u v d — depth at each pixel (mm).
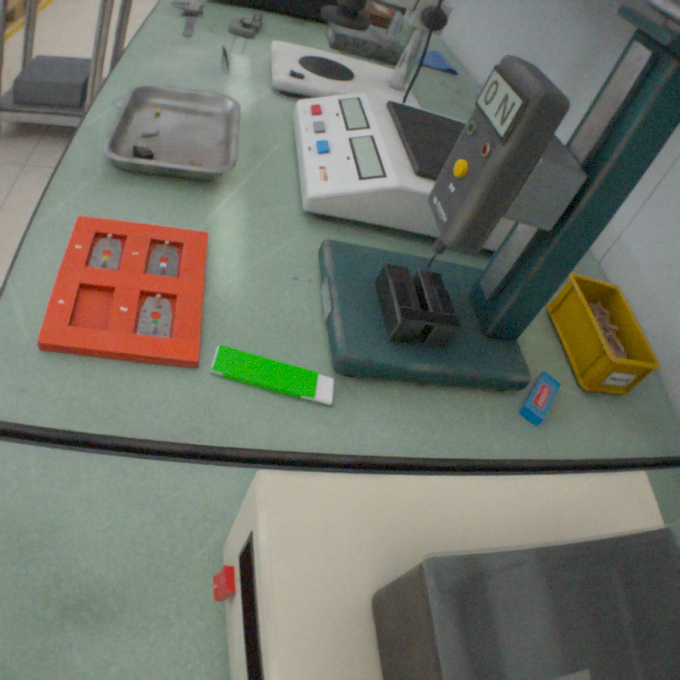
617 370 528
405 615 186
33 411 344
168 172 545
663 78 299
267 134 675
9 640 243
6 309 386
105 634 270
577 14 812
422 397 473
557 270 443
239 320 461
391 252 540
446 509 260
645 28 287
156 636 282
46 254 435
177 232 489
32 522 296
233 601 272
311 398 429
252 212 560
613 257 743
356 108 665
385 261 528
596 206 389
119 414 369
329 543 230
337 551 229
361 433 429
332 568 223
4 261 1348
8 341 370
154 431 371
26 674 234
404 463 427
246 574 237
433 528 251
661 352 640
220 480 365
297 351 461
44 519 301
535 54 945
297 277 518
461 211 387
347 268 502
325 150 599
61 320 387
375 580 225
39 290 409
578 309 566
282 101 754
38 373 364
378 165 576
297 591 211
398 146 614
